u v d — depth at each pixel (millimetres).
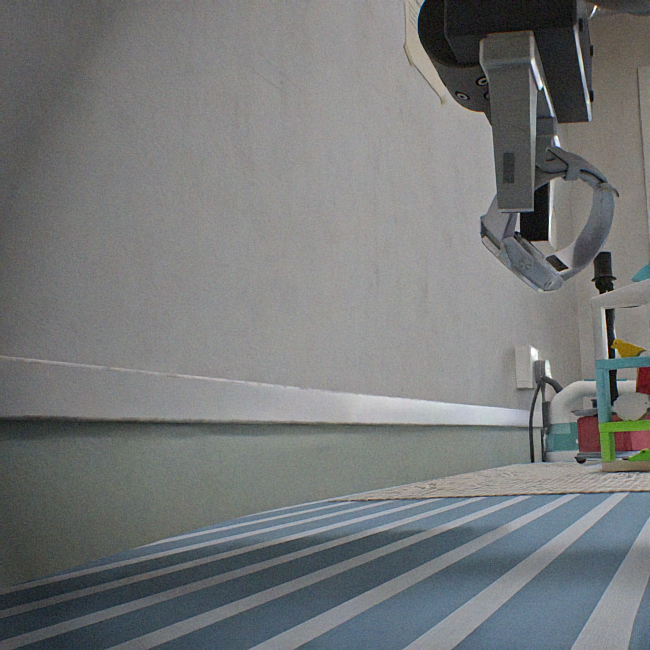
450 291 1065
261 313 594
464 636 146
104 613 186
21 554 371
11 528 367
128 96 468
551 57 324
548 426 1212
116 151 454
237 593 203
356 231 777
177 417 480
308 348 662
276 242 624
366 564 242
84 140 431
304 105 688
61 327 405
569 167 322
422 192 982
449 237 1079
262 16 629
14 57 389
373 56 855
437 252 1023
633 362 716
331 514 431
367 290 792
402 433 855
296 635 154
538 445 1558
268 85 630
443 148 1083
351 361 743
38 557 380
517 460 1373
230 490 538
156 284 480
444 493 537
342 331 729
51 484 391
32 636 165
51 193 405
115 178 452
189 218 517
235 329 559
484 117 1326
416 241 947
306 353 658
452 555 251
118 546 432
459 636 146
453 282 1082
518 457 1382
